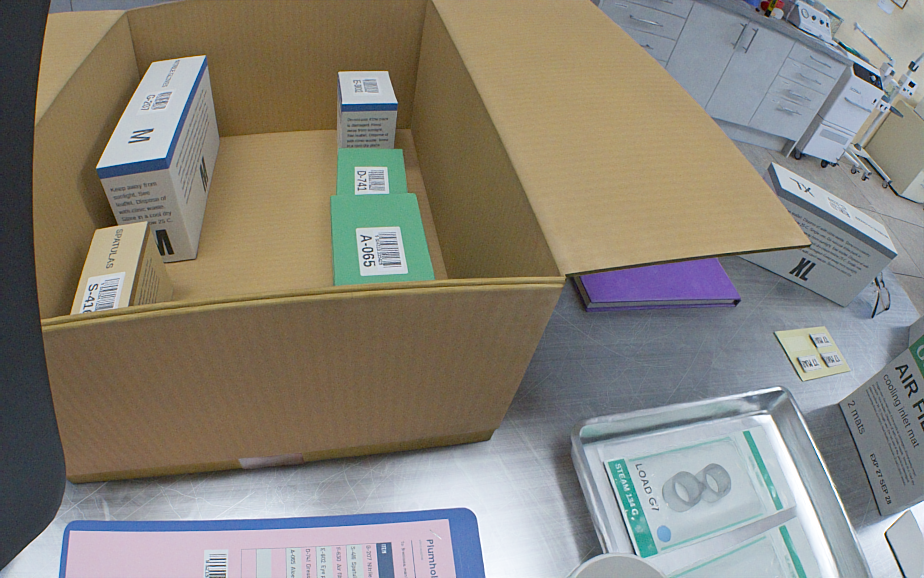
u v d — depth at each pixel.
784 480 0.445
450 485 0.389
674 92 0.345
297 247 0.478
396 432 0.346
